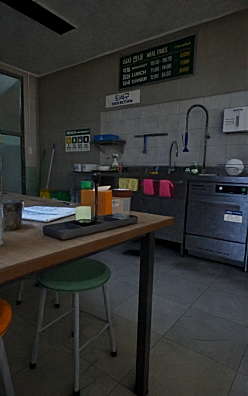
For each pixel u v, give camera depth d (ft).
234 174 8.127
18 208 2.221
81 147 14.402
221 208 7.965
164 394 3.434
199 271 7.739
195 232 8.561
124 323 4.997
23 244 1.836
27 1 8.839
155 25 10.205
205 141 9.839
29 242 1.889
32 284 6.542
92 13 9.545
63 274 3.561
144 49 11.330
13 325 4.827
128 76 12.008
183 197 8.677
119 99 12.482
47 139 16.215
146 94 11.559
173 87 10.742
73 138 14.731
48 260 1.629
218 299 6.060
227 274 7.575
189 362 4.025
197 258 8.903
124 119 12.396
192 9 9.132
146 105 11.612
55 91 15.320
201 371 3.850
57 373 3.730
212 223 8.182
